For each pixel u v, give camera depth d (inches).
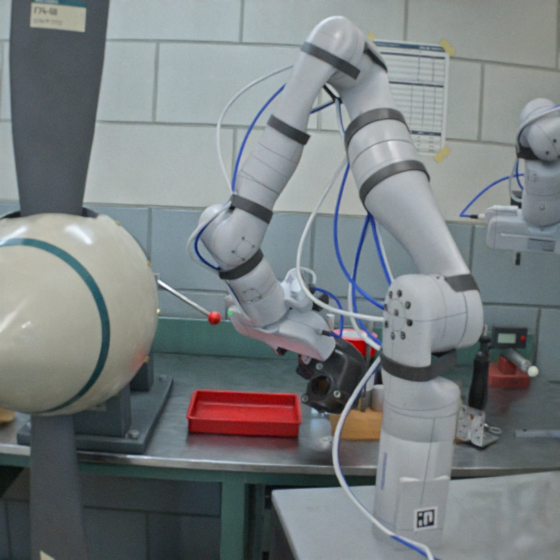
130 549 73.95
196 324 69.66
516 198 47.56
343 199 69.10
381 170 34.94
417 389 31.41
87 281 32.82
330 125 68.06
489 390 62.53
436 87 67.67
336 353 48.88
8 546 73.74
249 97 67.53
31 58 34.64
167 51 66.72
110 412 44.99
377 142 35.67
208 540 73.93
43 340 29.97
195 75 67.12
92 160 68.05
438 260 34.02
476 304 31.96
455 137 68.44
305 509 36.68
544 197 44.18
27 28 34.40
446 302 31.25
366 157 35.74
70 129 36.34
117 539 73.76
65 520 38.18
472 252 70.08
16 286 30.27
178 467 44.59
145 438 45.61
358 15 66.59
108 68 66.82
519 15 66.80
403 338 31.65
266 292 44.08
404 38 66.99
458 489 39.68
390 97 39.12
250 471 44.72
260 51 66.92
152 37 66.49
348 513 36.40
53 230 33.88
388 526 33.06
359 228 69.52
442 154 68.59
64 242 33.46
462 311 31.51
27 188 35.52
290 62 67.13
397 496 32.57
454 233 69.78
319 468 44.76
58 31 35.22
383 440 33.33
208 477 45.54
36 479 39.34
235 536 46.19
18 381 29.72
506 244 49.11
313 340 44.90
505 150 68.71
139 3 65.98
